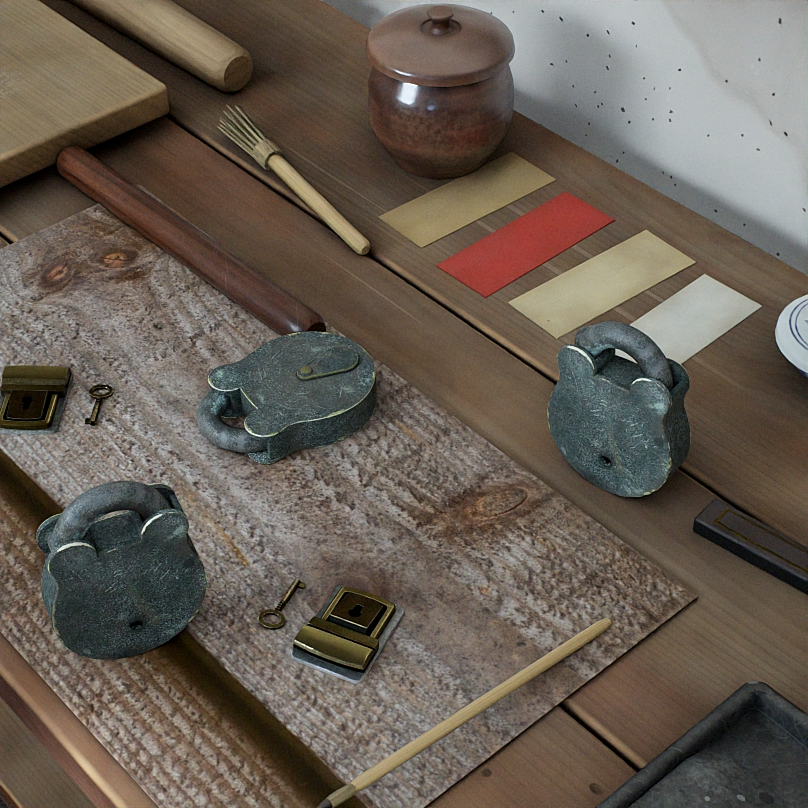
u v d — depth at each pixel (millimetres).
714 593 819
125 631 774
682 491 873
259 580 825
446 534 848
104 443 902
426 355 959
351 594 809
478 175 1098
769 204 1078
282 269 1023
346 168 1106
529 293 1001
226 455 894
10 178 1070
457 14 1071
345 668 776
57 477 882
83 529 727
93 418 911
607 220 1057
